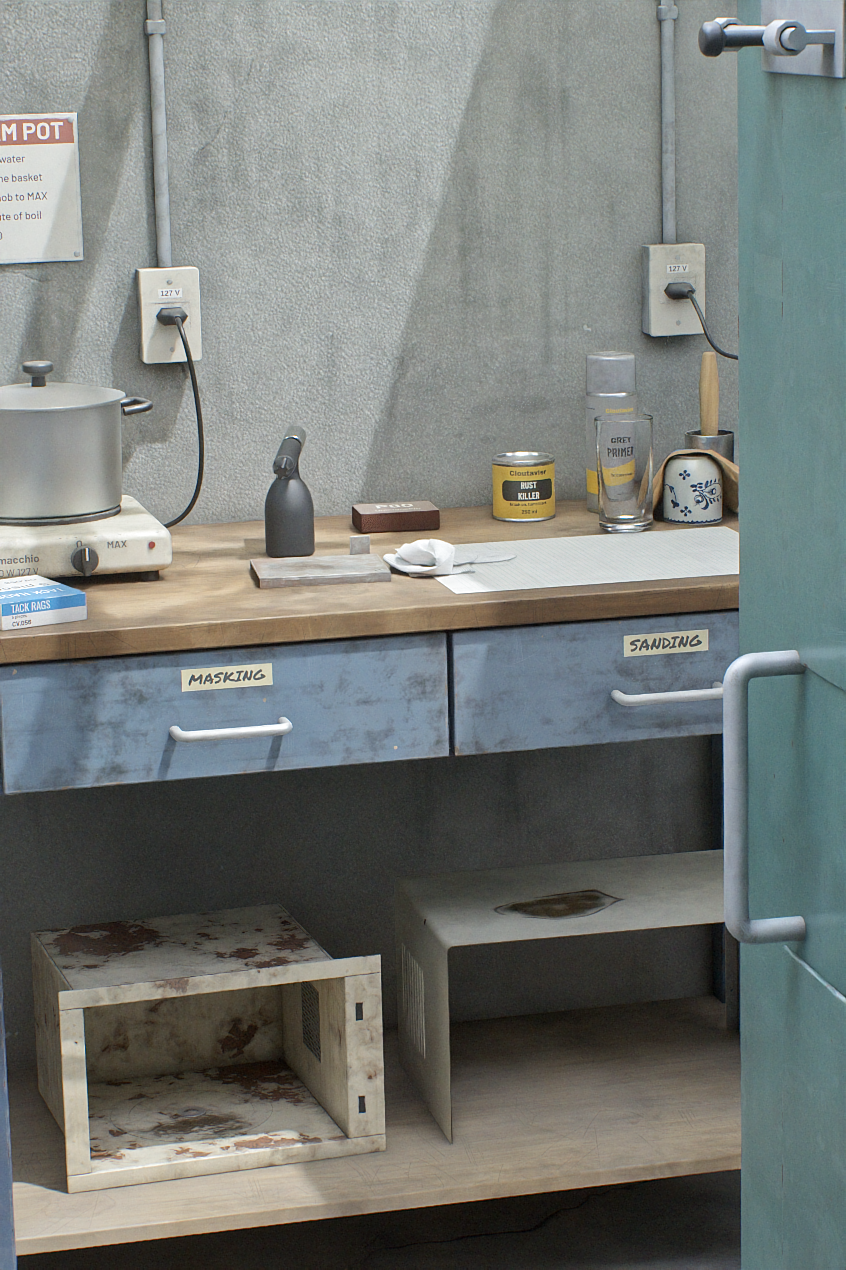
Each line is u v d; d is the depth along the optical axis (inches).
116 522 146.24
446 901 155.21
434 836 166.11
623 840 168.82
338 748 138.72
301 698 137.86
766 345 82.77
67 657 134.57
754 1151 88.52
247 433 159.46
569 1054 162.14
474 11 158.18
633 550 149.54
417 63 157.97
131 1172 145.85
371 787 164.72
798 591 81.09
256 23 155.60
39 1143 151.57
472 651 139.40
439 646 138.97
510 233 160.85
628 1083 157.76
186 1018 158.04
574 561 147.15
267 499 149.49
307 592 141.57
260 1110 152.69
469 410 162.11
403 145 158.60
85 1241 140.97
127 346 157.09
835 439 77.58
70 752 135.76
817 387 78.62
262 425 159.57
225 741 137.38
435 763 165.35
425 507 156.80
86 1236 140.94
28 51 153.13
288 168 157.38
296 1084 156.20
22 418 144.44
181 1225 141.96
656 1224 159.42
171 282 155.30
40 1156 149.90
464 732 140.03
